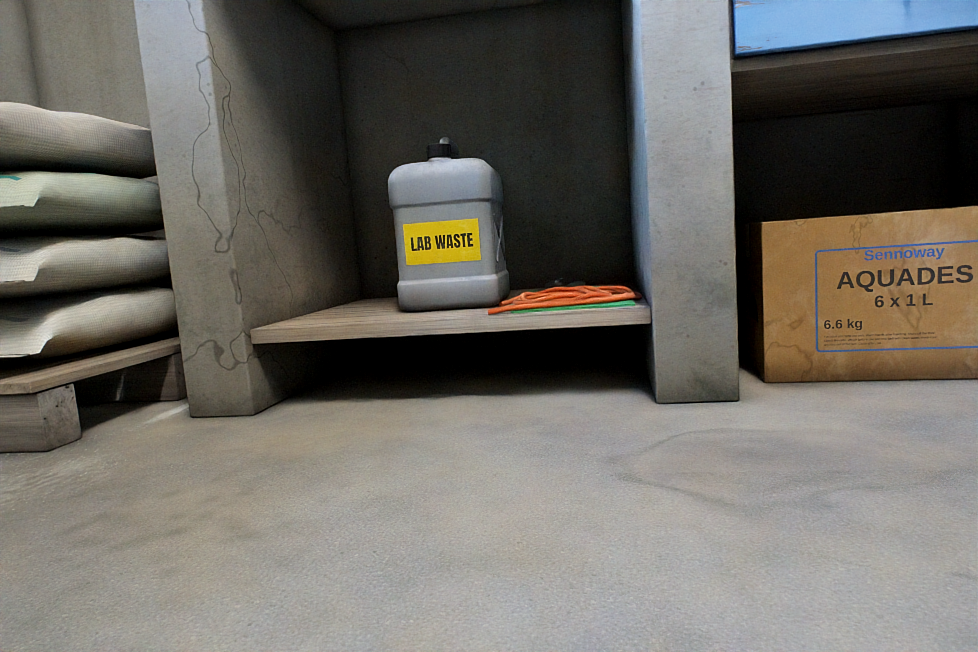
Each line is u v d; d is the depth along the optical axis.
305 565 0.554
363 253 1.610
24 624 0.494
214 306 1.083
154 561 0.583
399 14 1.459
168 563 0.577
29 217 1.080
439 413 1.026
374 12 1.435
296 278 1.279
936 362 0.998
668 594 0.469
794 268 1.026
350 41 1.543
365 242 1.606
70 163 1.199
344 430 0.969
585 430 0.879
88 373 1.054
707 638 0.415
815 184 1.416
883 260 0.994
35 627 0.488
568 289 1.229
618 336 1.534
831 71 0.953
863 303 1.009
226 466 0.840
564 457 0.777
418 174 1.140
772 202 1.436
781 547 0.524
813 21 0.868
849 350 1.023
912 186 1.385
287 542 0.602
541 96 1.487
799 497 0.616
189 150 1.052
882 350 1.012
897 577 0.468
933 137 1.366
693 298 0.952
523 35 1.475
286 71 1.282
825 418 0.852
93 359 1.137
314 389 1.284
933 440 0.741
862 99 1.203
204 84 1.032
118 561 0.589
